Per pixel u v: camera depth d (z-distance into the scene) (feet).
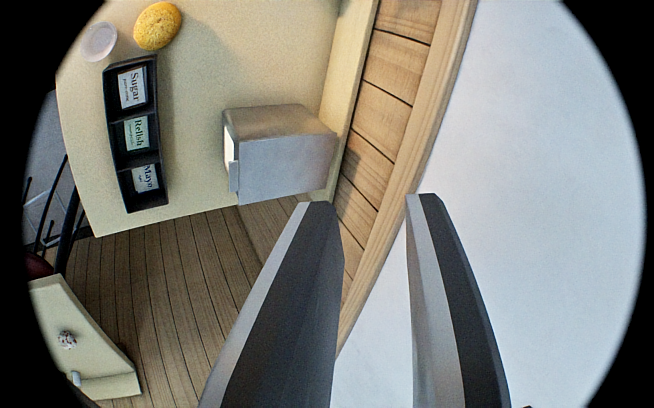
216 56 1.195
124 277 3.328
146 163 1.209
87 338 1.680
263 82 1.439
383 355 1.837
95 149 1.083
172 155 1.415
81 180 1.114
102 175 1.196
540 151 0.742
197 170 1.571
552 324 0.767
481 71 0.853
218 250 4.175
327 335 0.170
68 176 3.041
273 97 1.535
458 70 0.930
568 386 0.661
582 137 0.583
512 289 0.934
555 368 0.736
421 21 0.977
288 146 1.297
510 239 0.920
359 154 1.600
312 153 1.397
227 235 4.446
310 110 1.722
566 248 0.708
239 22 1.128
